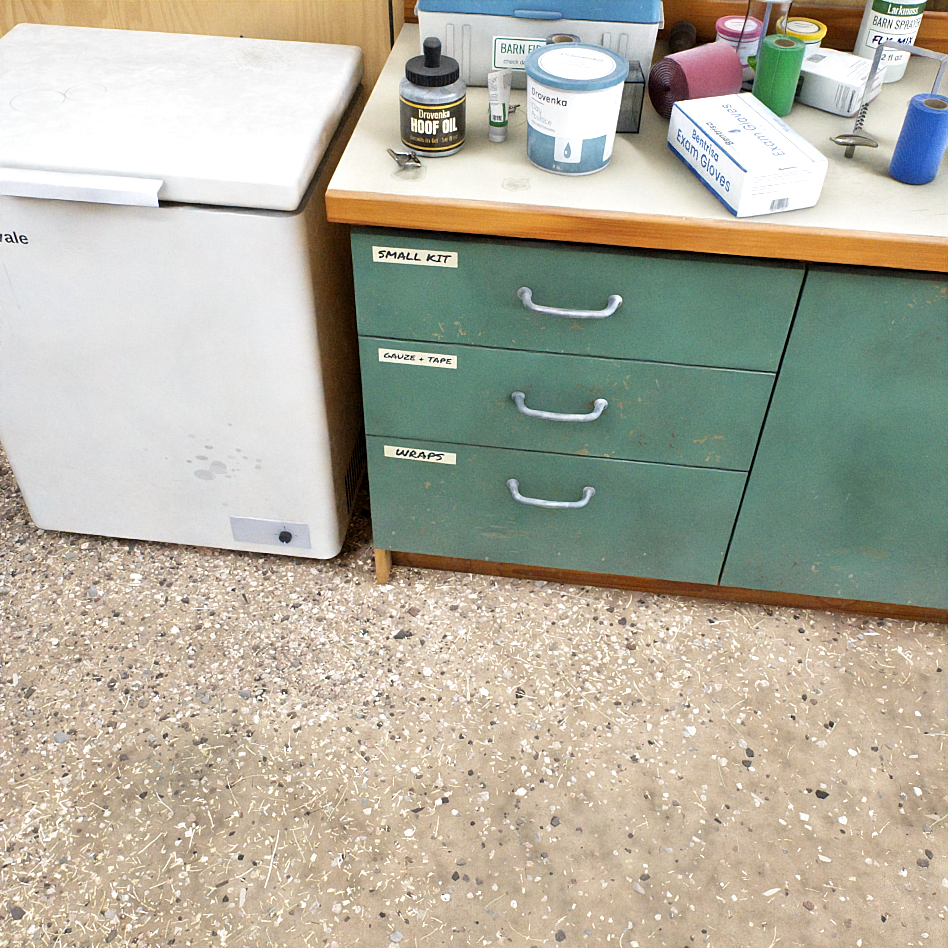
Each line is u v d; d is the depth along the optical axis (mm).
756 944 1502
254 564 2013
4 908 1521
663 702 1800
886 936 1513
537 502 1683
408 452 1699
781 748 1738
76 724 1748
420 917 1521
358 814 1637
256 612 1928
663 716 1779
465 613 1934
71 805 1640
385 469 1734
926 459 1574
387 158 1429
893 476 1606
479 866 1580
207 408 1729
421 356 1557
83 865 1569
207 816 1630
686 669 1851
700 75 1477
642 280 1418
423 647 1876
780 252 1329
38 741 1723
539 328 1495
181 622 1908
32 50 1701
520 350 1531
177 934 1497
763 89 1517
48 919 1510
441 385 1592
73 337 1657
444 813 1641
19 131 1489
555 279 1434
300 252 1503
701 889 1560
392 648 1873
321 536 1920
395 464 1723
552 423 1618
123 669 1830
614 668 1850
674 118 1429
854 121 1541
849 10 1687
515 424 1629
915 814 1654
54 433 1816
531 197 1358
